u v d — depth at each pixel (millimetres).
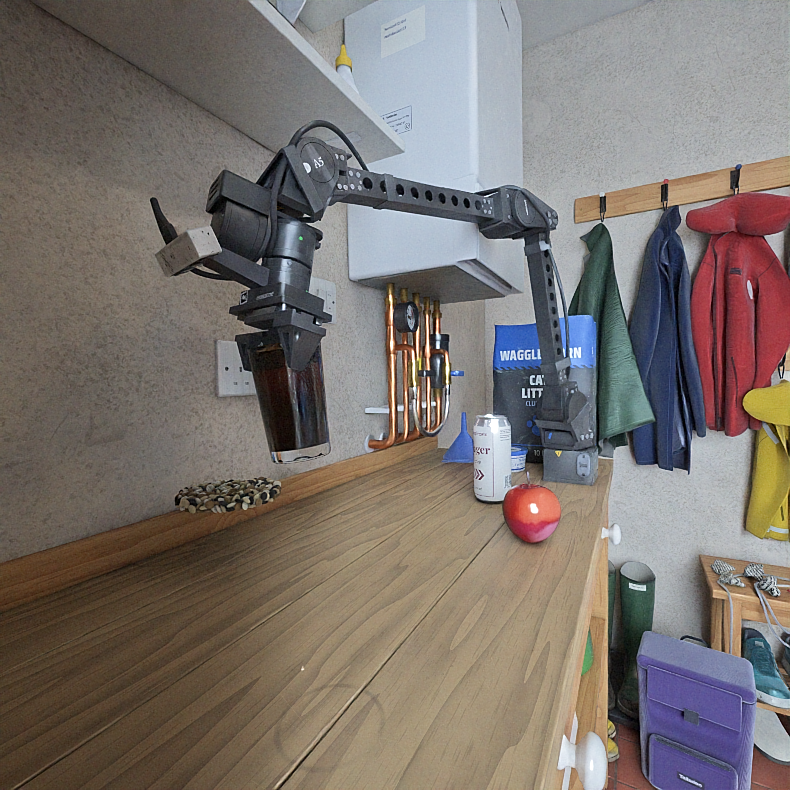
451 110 811
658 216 1512
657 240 1416
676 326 1445
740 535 1445
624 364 1420
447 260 830
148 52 516
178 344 593
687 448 1445
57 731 271
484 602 415
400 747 254
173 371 586
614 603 1512
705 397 1394
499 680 308
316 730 267
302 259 483
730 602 1203
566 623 377
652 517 1566
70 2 446
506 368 1089
